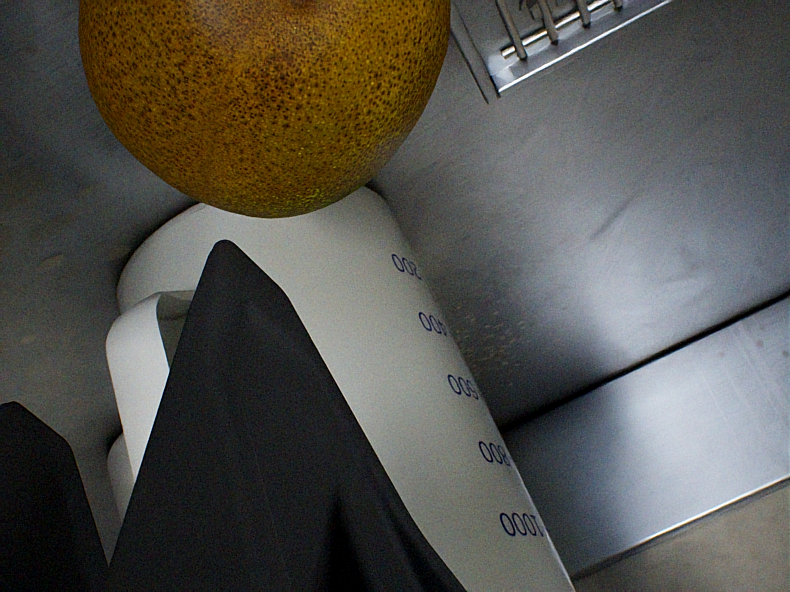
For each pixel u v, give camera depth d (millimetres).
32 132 290
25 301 354
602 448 600
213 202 223
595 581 598
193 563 86
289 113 196
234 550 83
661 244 486
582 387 610
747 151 439
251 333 130
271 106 195
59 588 150
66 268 347
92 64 210
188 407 109
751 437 576
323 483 124
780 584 567
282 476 118
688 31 354
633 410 602
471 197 395
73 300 363
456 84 336
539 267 463
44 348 382
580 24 314
